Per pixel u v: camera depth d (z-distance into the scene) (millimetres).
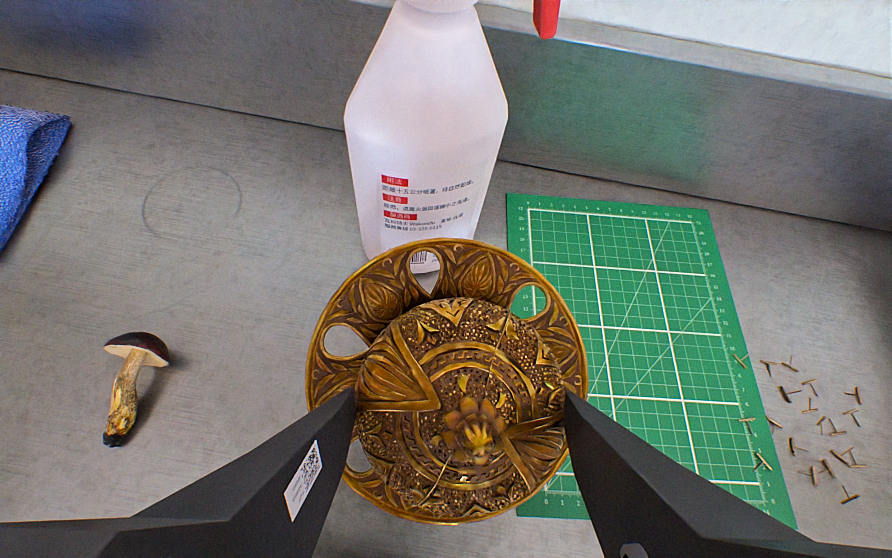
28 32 334
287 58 315
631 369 297
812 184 339
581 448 104
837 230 369
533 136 343
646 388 292
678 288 328
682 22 269
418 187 221
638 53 268
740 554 55
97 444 254
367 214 258
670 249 344
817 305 335
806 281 344
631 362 299
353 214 339
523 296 315
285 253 319
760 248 355
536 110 319
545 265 328
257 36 303
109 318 288
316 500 97
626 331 309
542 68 288
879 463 285
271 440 92
